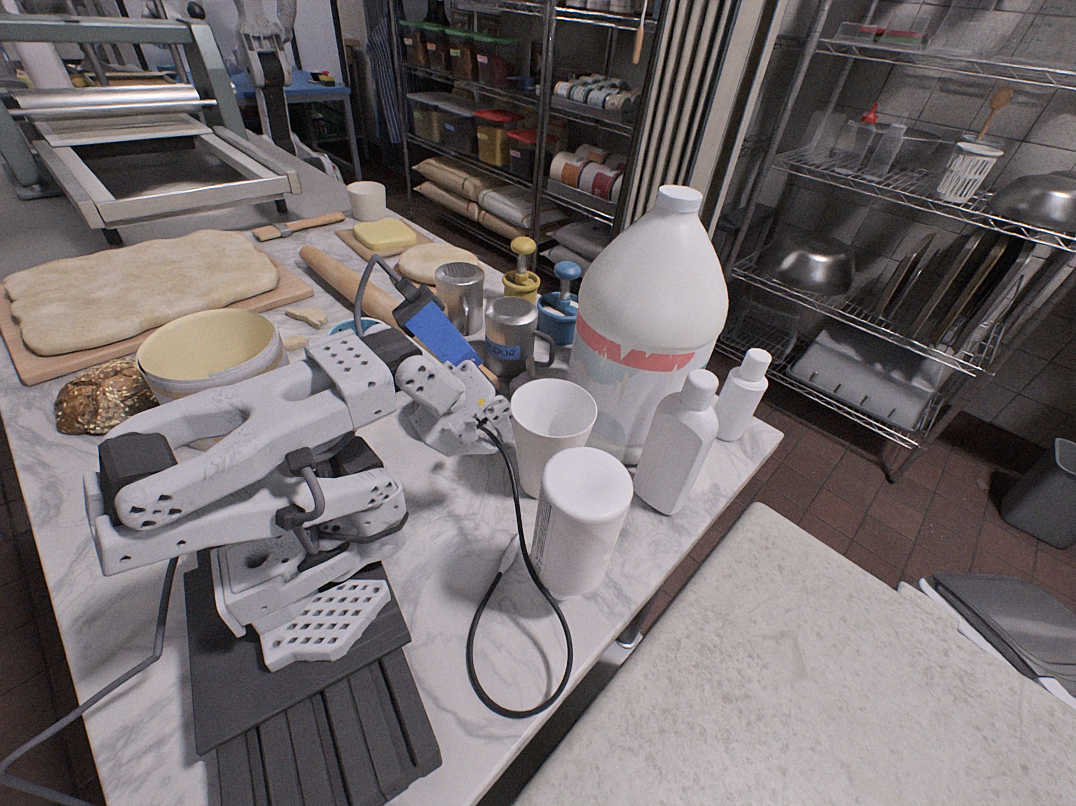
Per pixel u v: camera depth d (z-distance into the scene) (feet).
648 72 5.359
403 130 9.764
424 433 1.129
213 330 1.845
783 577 1.654
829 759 1.257
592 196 7.130
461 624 1.328
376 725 1.023
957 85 5.175
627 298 1.417
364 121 13.682
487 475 1.738
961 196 4.515
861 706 1.362
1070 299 5.254
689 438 1.430
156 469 0.699
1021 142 5.027
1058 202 4.080
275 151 4.447
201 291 2.278
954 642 1.530
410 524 1.555
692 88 4.863
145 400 1.776
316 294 2.587
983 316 4.628
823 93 6.020
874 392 5.806
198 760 1.055
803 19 5.853
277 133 9.133
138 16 9.043
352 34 12.360
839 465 6.090
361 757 0.979
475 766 1.090
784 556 1.719
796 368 6.301
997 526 5.559
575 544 1.069
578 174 7.147
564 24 8.095
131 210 2.638
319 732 1.020
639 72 7.542
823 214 6.581
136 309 2.122
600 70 7.987
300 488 0.876
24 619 3.902
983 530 5.493
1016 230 5.323
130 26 3.266
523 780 2.748
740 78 4.742
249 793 0.923
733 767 1.226
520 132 8.112
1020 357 5.754
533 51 7.948
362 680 1.085
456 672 1.235
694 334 1.438
